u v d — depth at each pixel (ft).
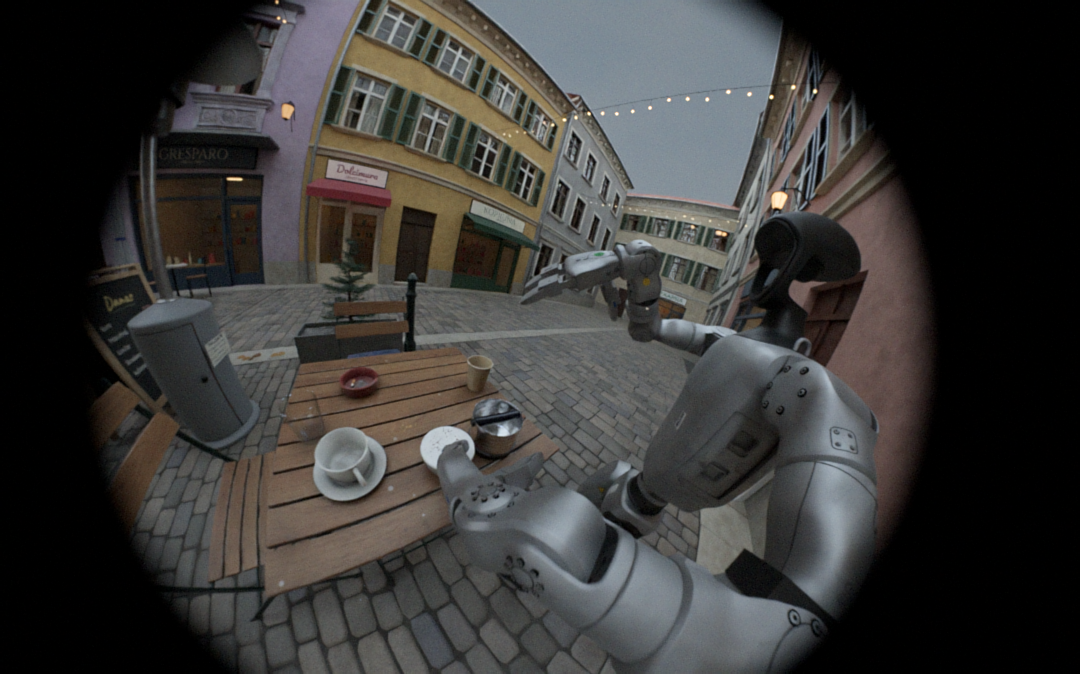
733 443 0.441
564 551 0.188
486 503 0.330
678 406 0.808
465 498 0.370
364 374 1.533
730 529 2.038
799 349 0.297
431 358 2.212
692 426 0.599
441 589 1.354
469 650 0.775
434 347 7.314
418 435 1.222
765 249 0.432
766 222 0.355
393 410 1.341
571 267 0.849
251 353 3.343
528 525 0.233
